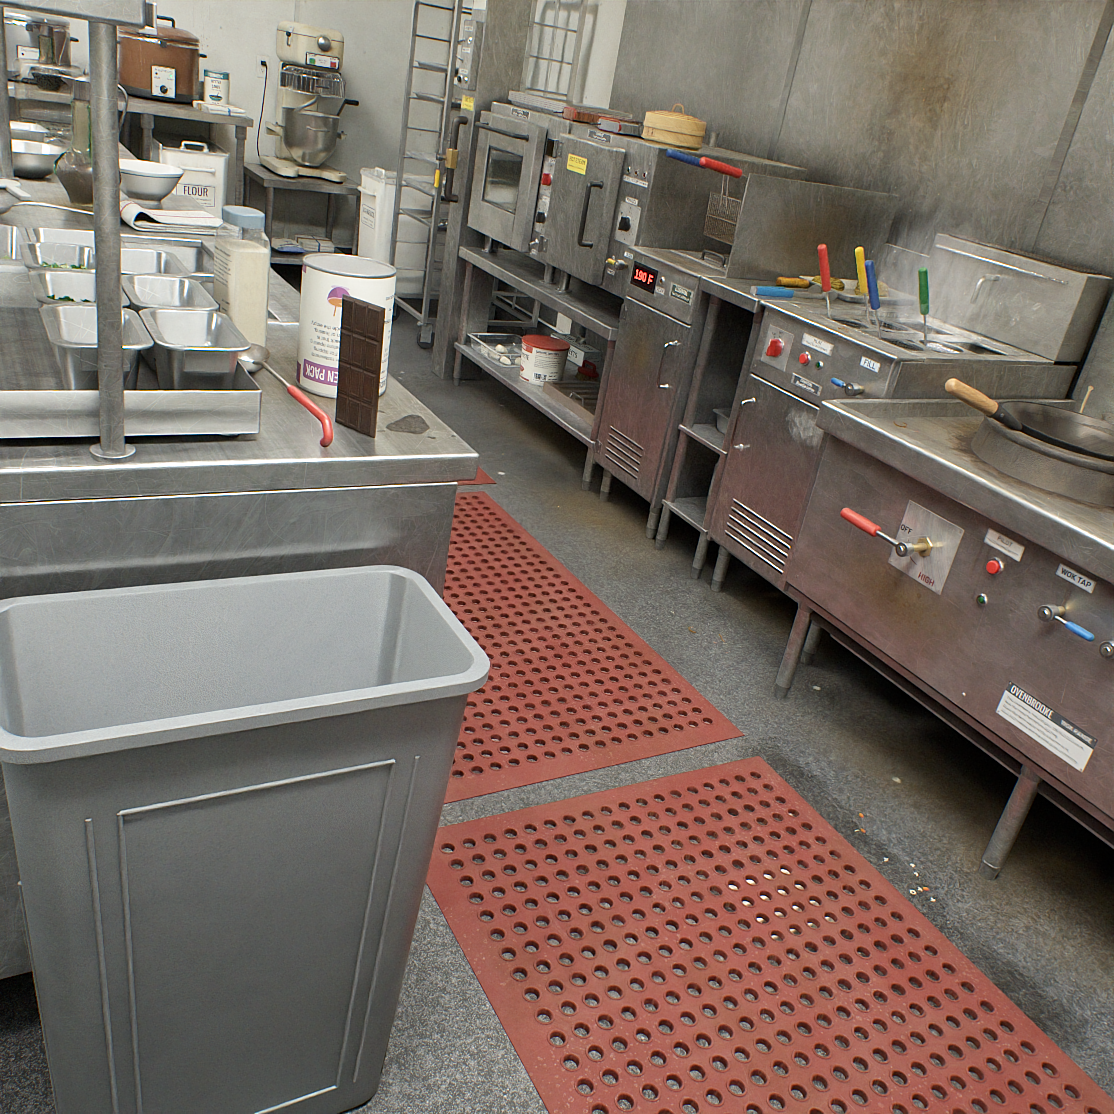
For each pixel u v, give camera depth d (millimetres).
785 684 2624
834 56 3529
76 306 1231
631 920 1843
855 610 2328
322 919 1202
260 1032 1251
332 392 1431
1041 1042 1749
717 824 2129
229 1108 1298
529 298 5538
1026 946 1969
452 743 1165
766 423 2826
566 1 4982
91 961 1061
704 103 4147
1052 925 2036
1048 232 2897
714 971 1767
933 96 3193
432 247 4890
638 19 4484
